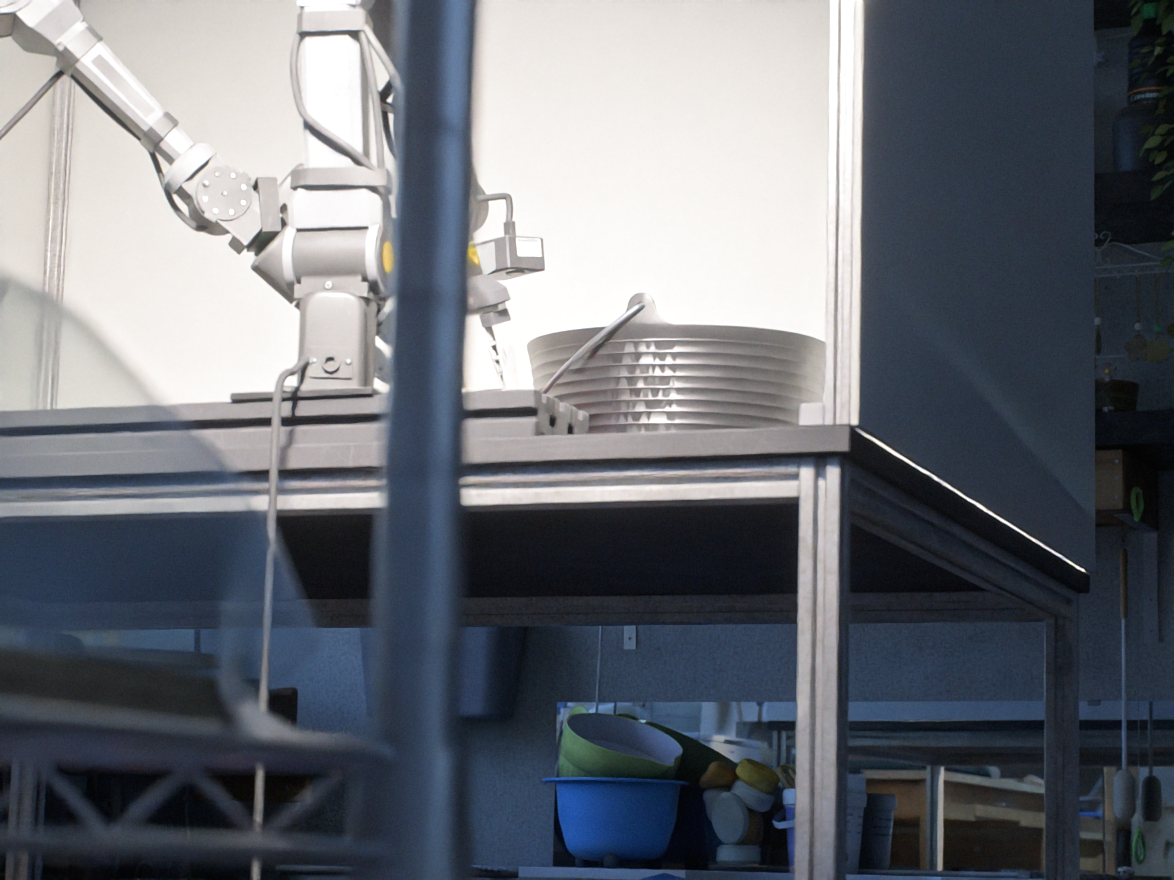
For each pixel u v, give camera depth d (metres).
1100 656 4.163
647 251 3.150
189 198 2.465
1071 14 2.875
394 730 0.751
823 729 1.976
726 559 2.683
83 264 3.417
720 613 3.006
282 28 3.369
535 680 4.545
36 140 3.408
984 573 2.470
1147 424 3.924
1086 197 2.927
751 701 4.383
